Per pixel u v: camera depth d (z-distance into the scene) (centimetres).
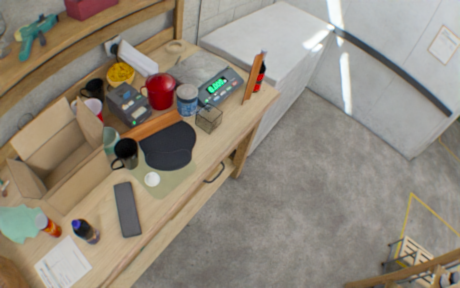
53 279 57.3
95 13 64.3
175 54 128.3
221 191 186.2
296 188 198.2
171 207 82.3
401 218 196.6
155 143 94.4
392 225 191.1
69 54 80.7
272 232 174.2
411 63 177.9
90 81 95.0
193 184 88.6
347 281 158.0
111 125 96.2
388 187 214.7
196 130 102.1
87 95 102.9
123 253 69.8
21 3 49.0
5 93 61.0
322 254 169.1
